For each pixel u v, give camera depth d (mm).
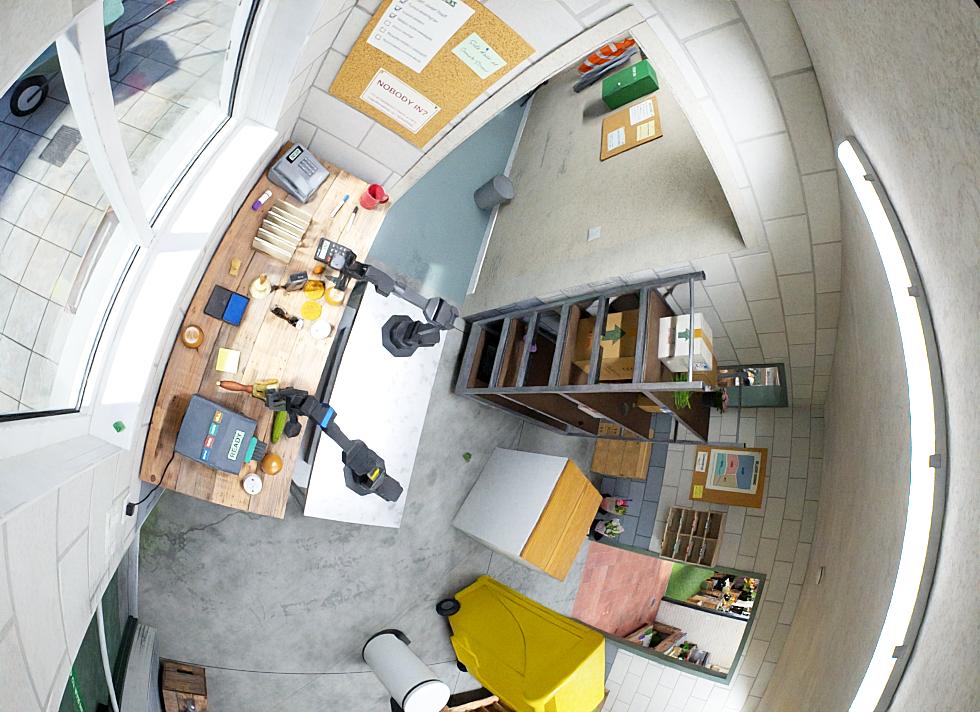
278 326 1142
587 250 1938
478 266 2846
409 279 2498
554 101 2993
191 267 736
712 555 2765
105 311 545
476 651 2195
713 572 9188
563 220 2202
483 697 2812
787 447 2549
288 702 1639
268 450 1107
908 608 168
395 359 1621
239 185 804
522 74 782
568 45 649
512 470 2669
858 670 274
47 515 223
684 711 2158
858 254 655
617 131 2039
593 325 1914
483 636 2125
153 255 653
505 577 3037
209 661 1363
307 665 1803
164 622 1236
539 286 2155
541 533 2194
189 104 1317
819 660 601
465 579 2740
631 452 3589
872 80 162
